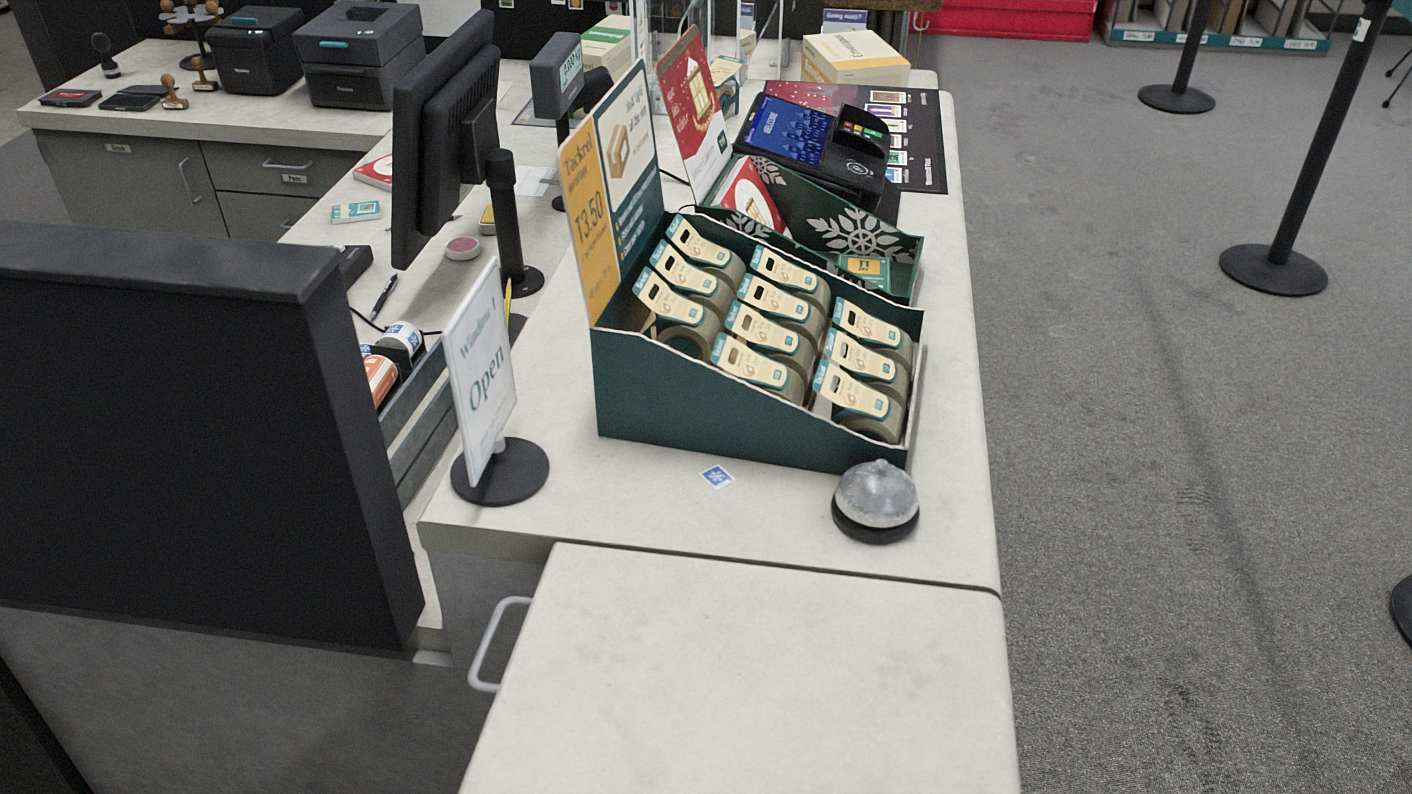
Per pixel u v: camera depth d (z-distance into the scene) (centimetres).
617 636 86.3
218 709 124.0
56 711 130.6
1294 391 294.1
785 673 83.3
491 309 94.6
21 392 91.7
